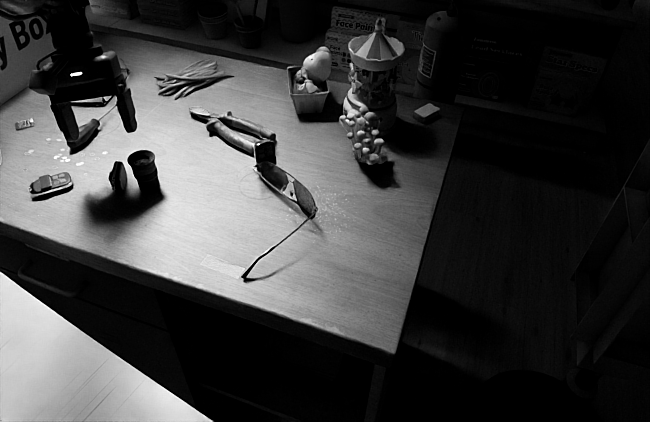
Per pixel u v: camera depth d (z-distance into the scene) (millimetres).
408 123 934
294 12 2742
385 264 672
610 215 927
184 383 930
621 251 930
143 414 554
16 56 943
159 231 704
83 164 810
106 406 558
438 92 2177
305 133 898
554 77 2317
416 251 691
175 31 2930
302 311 611
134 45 1134
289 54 2765
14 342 612
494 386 1467
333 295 630
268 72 1062
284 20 2804
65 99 670
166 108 942
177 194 763
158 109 939
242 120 885
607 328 897
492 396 1442
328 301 623
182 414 556
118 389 574
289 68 976
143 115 922
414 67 2527
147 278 659
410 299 632
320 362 989
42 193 742
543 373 1515
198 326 899
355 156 838
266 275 651
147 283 669
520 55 2400
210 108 948
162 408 560
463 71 2452
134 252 674
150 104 951
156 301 744
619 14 2154
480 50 2441
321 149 864
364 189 787
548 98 2392
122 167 764
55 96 666
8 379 575
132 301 773
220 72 1036
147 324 813
